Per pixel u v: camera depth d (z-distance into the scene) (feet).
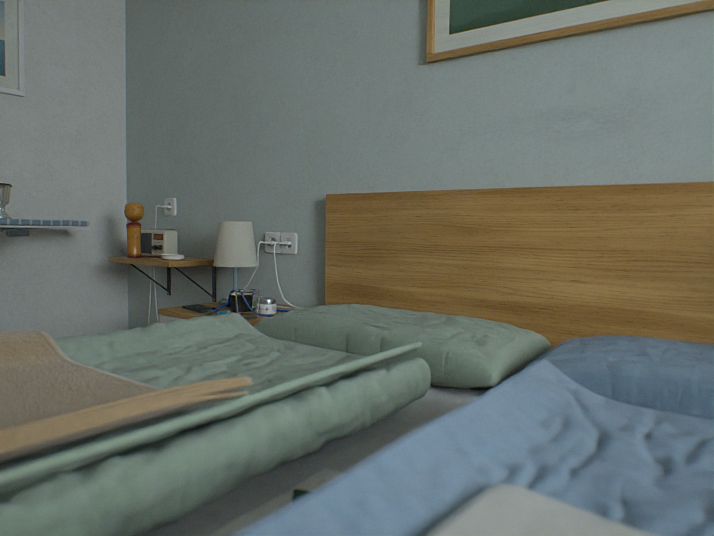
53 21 7.978
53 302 8.221
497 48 5.042
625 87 4.458
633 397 3.134
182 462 1.944
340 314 4.812
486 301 5.138
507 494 1.635
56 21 8.012
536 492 1.667
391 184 5.893
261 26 6.978
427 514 1.547
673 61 4.238
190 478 1.963
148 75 8.548
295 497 2.330
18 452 1.610
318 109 6.465
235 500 2.344
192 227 8.037
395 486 1.593
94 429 1.768
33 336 3.141
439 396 3.885
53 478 1.717
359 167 6.141
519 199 4.898
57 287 8.257
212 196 7.725
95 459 1.897
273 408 2.390
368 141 6.050
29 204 7.869
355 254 6.049
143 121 8.687
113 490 1.757
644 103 4.379
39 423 1.567
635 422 2.429
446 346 3.927
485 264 5.126
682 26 4.187
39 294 8.050
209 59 7.631
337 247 6.199
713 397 2.910
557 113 4.801
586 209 4.554
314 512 1.389
